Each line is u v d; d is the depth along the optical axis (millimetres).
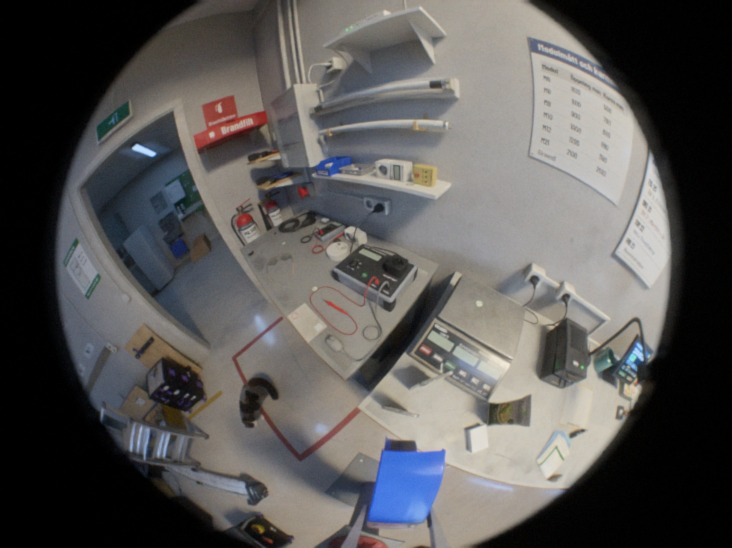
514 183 345
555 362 245
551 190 263
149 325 654
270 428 798
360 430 829
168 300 1855
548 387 240
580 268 260
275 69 549
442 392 364
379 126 464
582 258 245
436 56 230
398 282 592
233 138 816
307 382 1128
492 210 446
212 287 2026
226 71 455
